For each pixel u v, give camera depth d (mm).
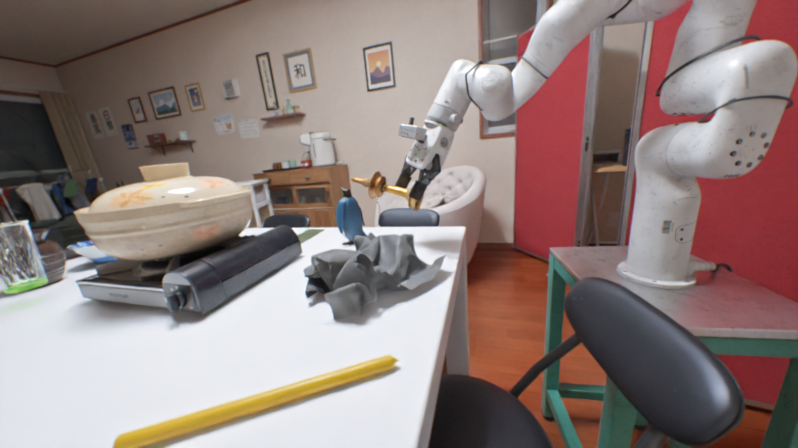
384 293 482
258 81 2747
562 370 1140
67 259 3557
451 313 467
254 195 2193
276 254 617
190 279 447
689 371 311
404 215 1204
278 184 2542
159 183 531
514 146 2223
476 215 1696
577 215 1781
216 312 476
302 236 879
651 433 338
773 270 797
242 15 2605
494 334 1390
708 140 440
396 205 2082
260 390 303
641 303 410
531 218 2150
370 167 2644
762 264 804
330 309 449
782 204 754
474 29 2084
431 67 2244
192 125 3152
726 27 450
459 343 858
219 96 2934
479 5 2022
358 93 2481
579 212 1765
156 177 558
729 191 793
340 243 779
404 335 368
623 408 507
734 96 414
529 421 502
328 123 2648
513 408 525
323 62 2498
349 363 329
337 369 322
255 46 2653
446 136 596
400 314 416
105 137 3646
